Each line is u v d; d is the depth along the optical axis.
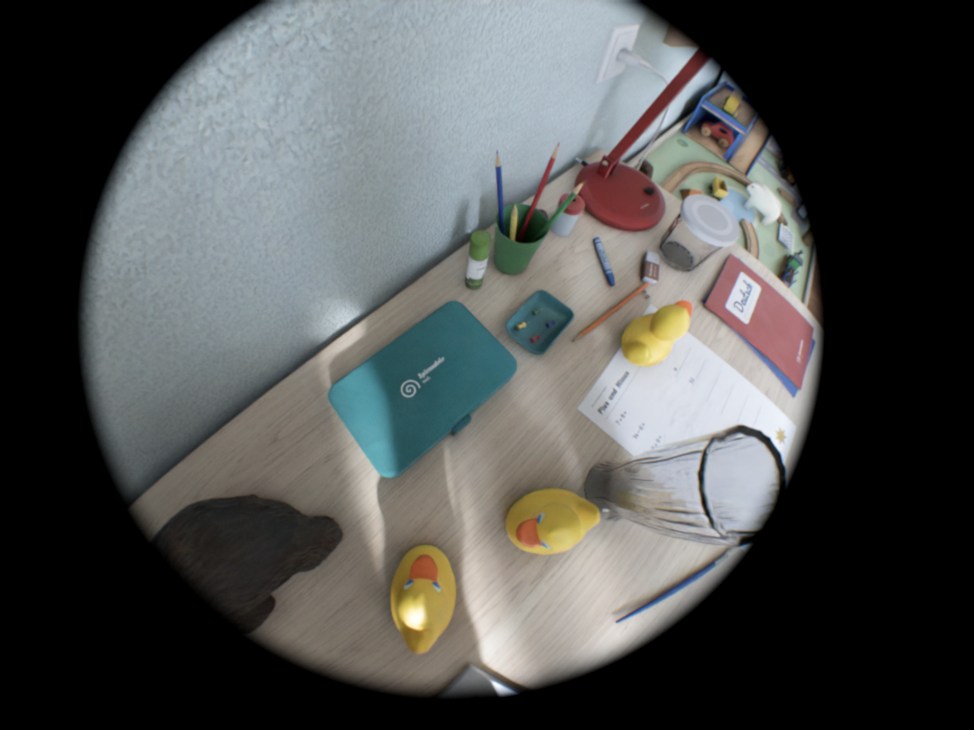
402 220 0.388
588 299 0.469
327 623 0.289
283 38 0.171
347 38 0.199
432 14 0.225
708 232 0.416
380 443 0.337
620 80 0.523
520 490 0.355
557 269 0.491
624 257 0.507
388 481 0.356
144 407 0.283
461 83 0.299
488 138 0.392
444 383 0.368
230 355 0.331
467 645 0.285
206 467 0.351
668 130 1.036
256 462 0.357
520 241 0.469
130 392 0.259
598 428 0.388
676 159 0.922
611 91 0.530
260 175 0.228
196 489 0.339
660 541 0.330
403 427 0.345
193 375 0.309
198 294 0.255
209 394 0.345
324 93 0.218
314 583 0.306
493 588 0.311
